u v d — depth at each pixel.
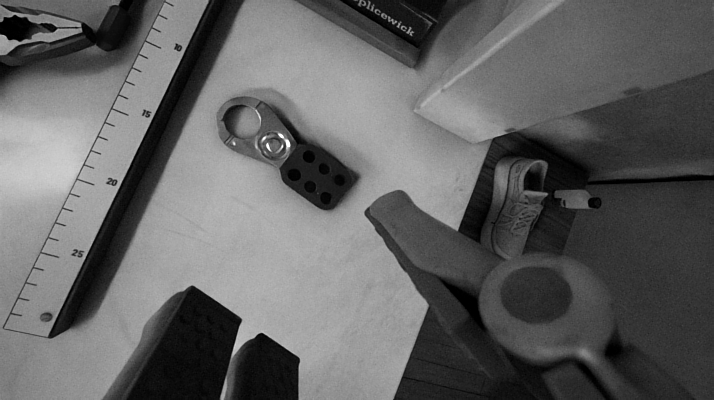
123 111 0.175
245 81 0.207
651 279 0.636
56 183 0.179
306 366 0.228
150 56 0.178
